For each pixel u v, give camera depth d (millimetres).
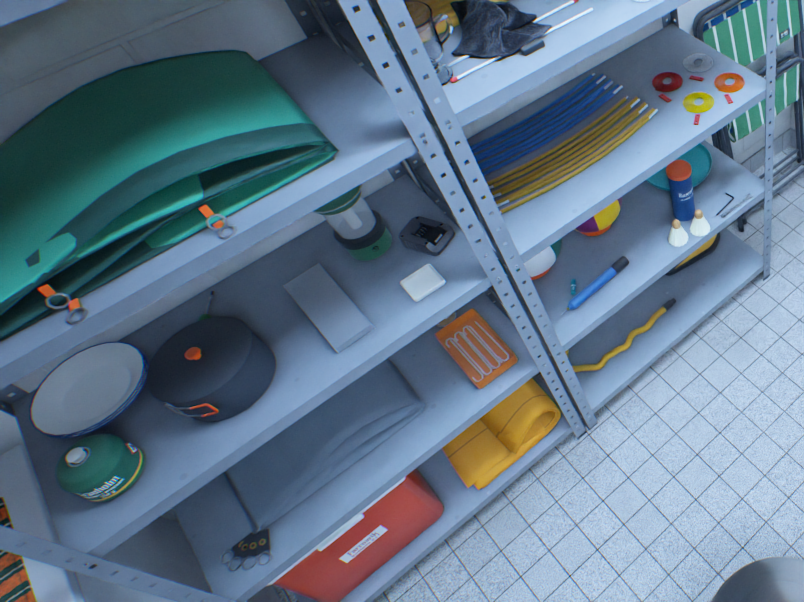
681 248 2071
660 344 2343
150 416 1288
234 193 1075
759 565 1437
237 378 1248
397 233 1569
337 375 1342
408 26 1038
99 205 946
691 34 2194
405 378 1801
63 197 968
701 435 2244
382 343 1388
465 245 1546
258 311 1437
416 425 1719
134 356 1335
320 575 1716
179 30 1185
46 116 1073
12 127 1087
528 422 2024
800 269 2663
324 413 1636
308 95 1230
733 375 2380
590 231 2029
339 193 1115
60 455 1239
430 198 1748
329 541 1652
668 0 1421
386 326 1413
